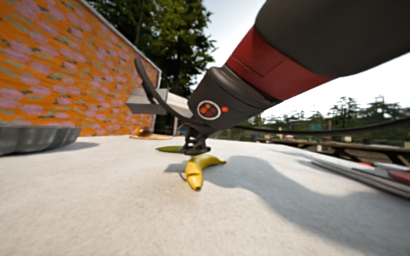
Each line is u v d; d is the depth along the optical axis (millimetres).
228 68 87
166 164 243
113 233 82
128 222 92
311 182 192
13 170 174
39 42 462
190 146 211
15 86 418
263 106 68
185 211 108
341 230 96
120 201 117
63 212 99
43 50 473
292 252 76
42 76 476
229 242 80
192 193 139
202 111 91
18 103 427
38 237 76
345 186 184
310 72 62
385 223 107
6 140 222
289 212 115
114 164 225
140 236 81
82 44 594
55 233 80
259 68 69
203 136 171
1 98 394
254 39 66
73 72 569
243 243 80
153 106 111
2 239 74
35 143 254
